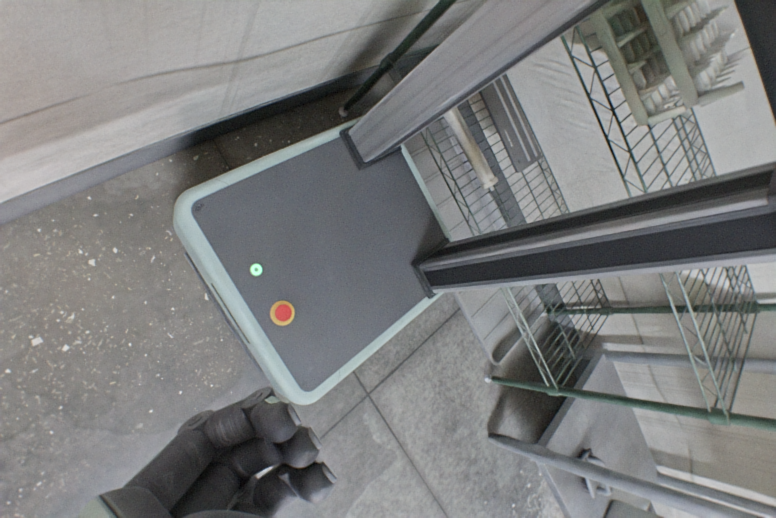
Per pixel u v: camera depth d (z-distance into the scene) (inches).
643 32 27.25
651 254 19.15
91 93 20.31
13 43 14.36
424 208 37.62
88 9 15.04
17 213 27.58
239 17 21.64
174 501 4.65
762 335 39.57
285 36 26.79
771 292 36.99
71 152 24.76
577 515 46.25
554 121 45.23
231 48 24.35
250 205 28.59
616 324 53.34
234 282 27.27
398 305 34.55
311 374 29.44
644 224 18.70
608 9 23.49
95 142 25.44
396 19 34.70
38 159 23.13
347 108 44.41
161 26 18.62
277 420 4.98
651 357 48.11
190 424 5.57
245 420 5.47
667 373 50.98
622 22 26.08
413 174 37.44
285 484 5.78
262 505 5.74
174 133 31.69
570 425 47.49
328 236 31.74
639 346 52.26
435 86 23.96
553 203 51.16
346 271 32.22
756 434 45.45
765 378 41.46
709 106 33.44
